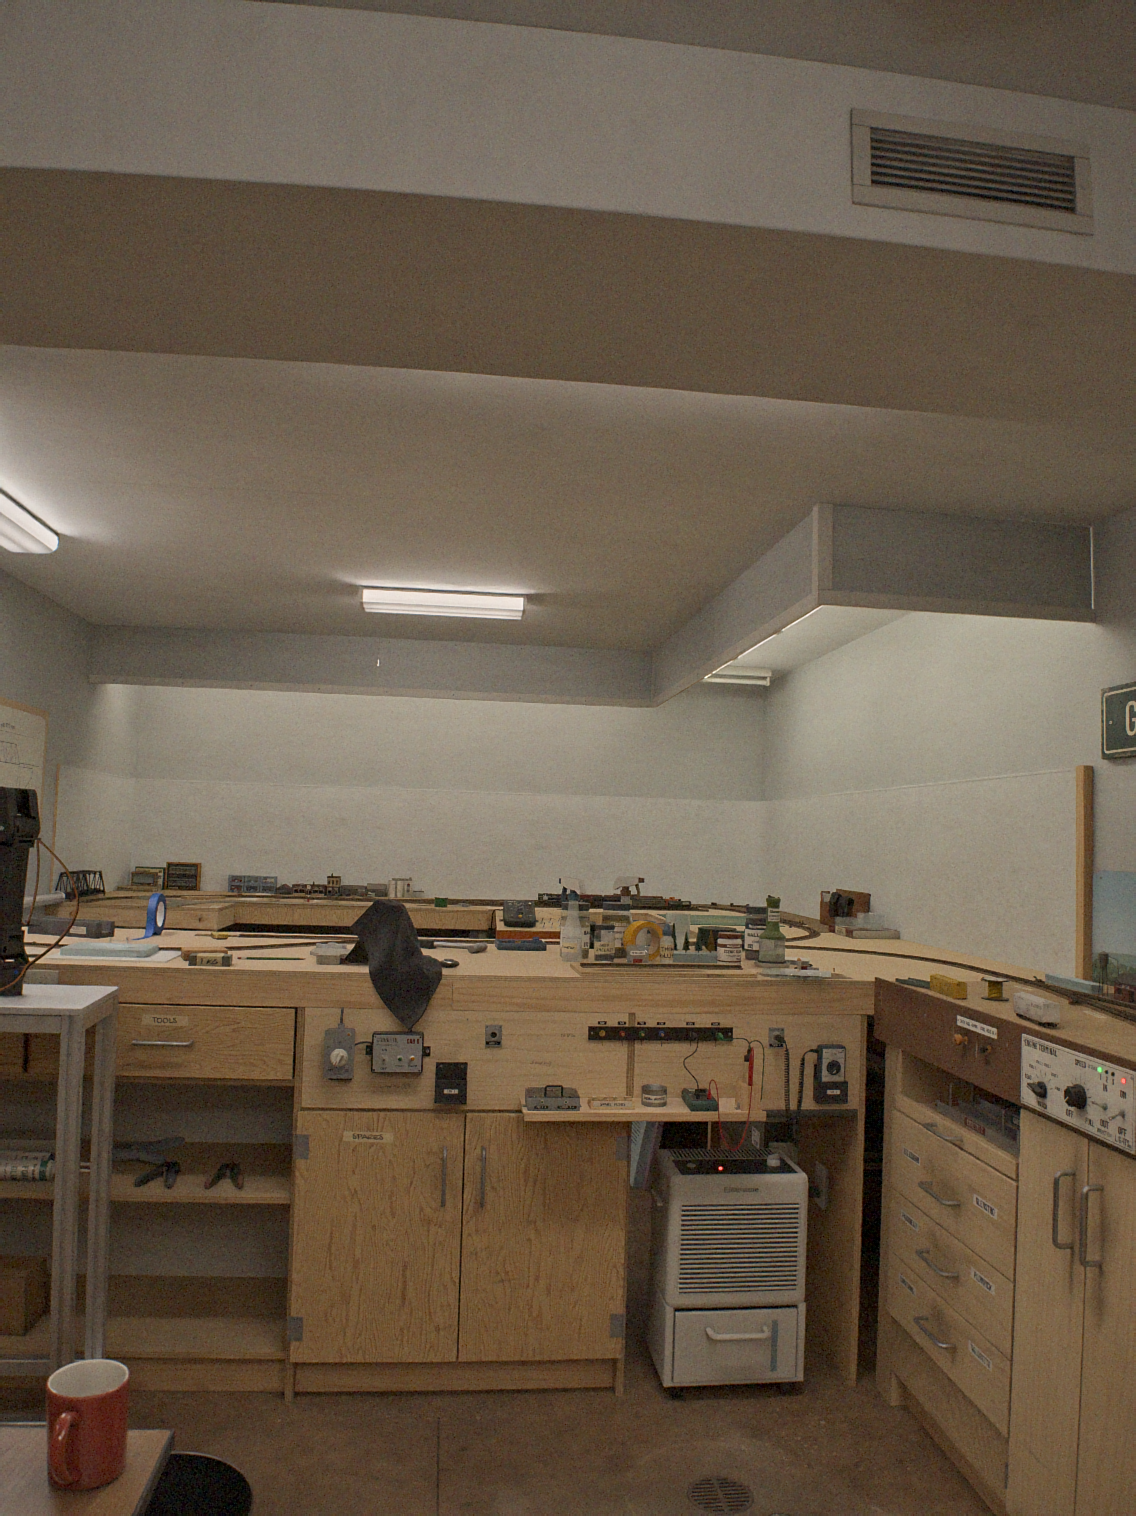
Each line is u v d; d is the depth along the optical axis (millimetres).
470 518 3026
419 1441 2335
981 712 3467
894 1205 2557
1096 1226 1750
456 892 5682
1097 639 2832
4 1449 1028
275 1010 2527
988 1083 2113
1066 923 2887
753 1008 2676
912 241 1174
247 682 4829
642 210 1139
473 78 1129
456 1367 2576
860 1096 2695
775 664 5320
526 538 3214
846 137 1175
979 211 1180
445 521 3062
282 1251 2935
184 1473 1862
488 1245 2542
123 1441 1004
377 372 2069
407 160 1113
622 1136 2597
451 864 5690
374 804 5667
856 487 2647
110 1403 988
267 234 1197
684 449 2434
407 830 5676
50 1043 2461
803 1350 2581
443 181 1116
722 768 5921
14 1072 2465
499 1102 2586
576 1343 2548
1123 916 2653
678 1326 2546
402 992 2570
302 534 3236
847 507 2794
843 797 4624
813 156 1168
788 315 1353
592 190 1135
